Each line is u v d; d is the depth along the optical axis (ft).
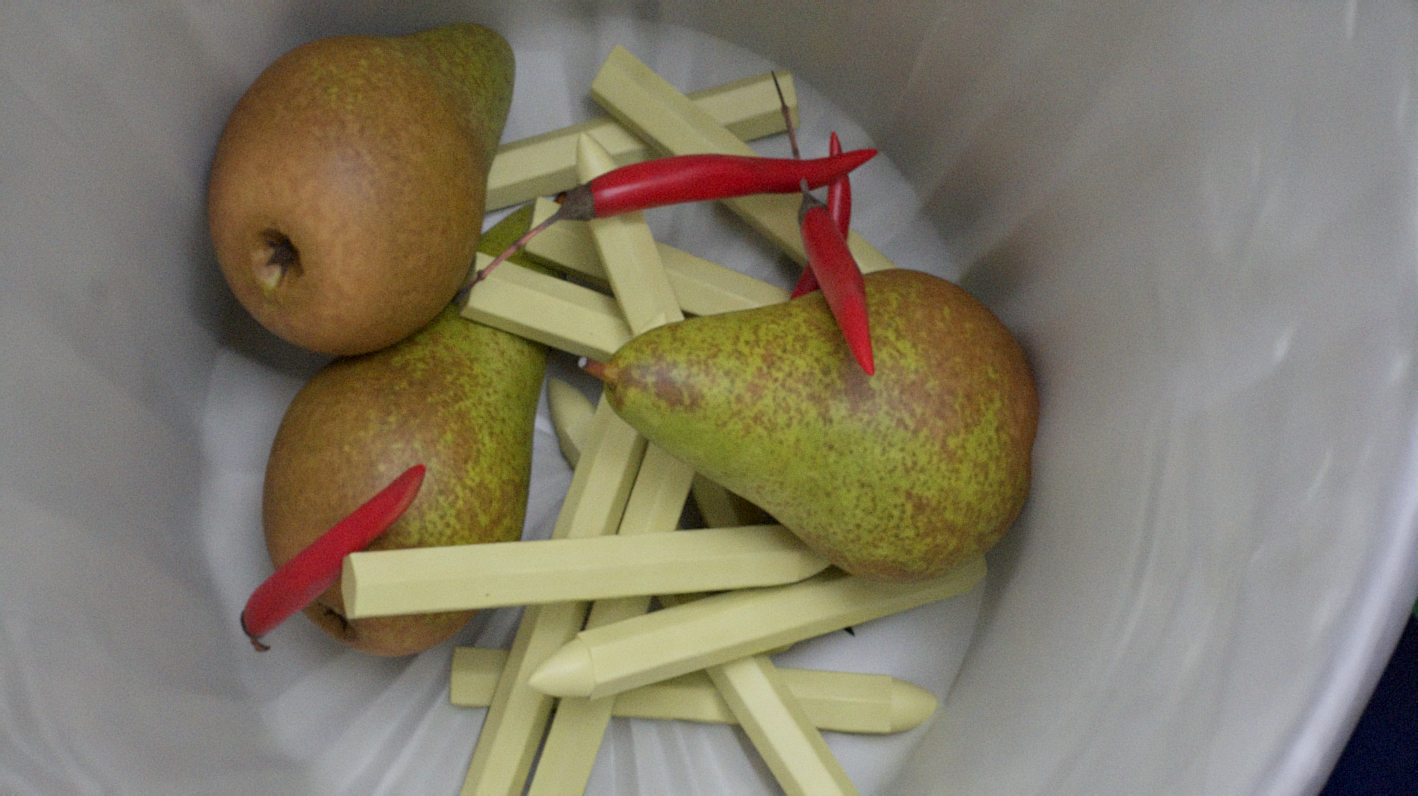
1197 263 1.607
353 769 2.151
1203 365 1.598
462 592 1.955
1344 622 1.216
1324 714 1.206
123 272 1.938
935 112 2.063
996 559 2.138
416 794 2.151
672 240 2.206
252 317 2.198
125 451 1.969
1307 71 1.397
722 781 2.154
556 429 2.173
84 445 1.890
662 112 2.144
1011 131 1.920
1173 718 1.397
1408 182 1.266
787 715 2.072
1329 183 1.381
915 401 1.940
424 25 2.152
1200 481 1.546
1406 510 1.215
